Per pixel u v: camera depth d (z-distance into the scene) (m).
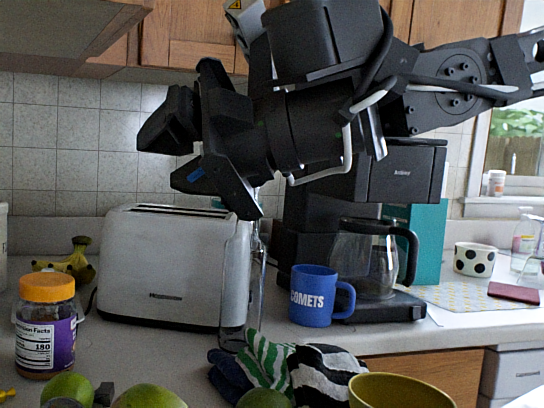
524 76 0.383
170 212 0.903
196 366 0.729
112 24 0.641
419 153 0.911
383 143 0.369
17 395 0.623
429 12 1.184
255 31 0.424
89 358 0.735
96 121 1.332
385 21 0.356
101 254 0.883
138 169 1.384
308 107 0.363
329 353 0.615
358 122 0.352
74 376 0.561
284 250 1.111
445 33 1.213
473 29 1.234
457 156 1.681
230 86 0.412
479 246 1.409
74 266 1.025
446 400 0.520
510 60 0.381
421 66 0.356
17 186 1.302
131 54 1.025
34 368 0.654
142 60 1.015
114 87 1.332
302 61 0.350
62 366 0.666
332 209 1.059
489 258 1.332
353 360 0.630
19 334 0.659
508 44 0.382
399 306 0.947
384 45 0.344
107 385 0.627
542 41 0.450
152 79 1.244
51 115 1.298
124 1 0.534
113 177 1.368
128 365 0.720
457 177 1.695
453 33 1.220
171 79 1.221
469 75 0.369
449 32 1.216
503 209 1.762
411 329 0.928
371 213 1.088
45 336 0.648
